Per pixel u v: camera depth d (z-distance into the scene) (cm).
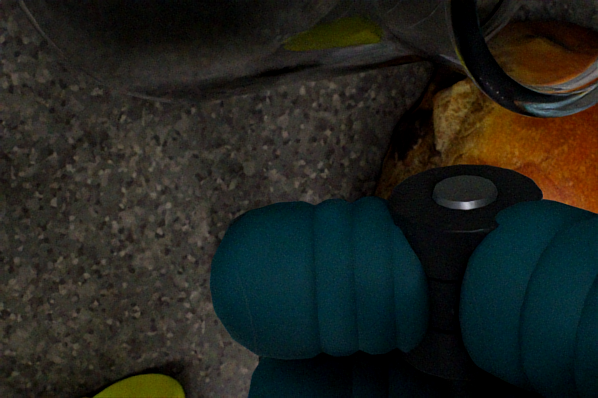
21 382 37.7
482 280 9.9
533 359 9.7
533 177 36.9
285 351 10.6
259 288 10.4
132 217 37.9
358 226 10.5
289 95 38.9
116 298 38.3
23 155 36.1
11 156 36.0
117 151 37.2
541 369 9.7
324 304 10.4
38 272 37.1
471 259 10.1
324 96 39.4
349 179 40.4
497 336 9.9
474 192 10.5
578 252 9.6
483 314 9.9
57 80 36.0
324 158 39.9
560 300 9.5
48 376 38.0
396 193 10.7
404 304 10.3
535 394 11.0
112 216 37.6
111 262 37.9
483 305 9.9
